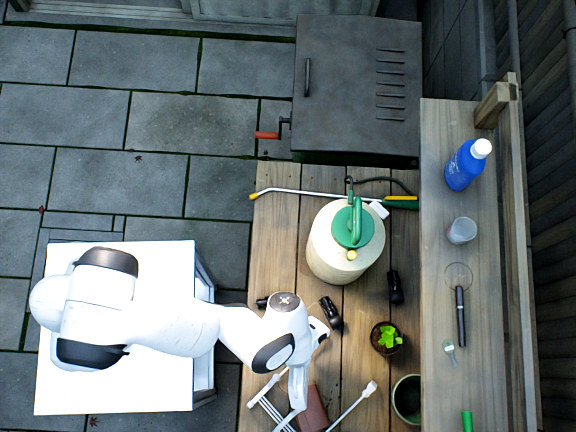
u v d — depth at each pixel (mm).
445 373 1167
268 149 2695
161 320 997
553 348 1392
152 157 2667
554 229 1426
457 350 1180
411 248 1718
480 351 1181
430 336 1186
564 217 1386
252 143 2701
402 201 1728
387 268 1700
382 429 1581
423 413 1147
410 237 1727
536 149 1566
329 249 1429
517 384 1063
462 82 2135
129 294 1033
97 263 1011
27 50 2794
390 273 1668
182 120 2722
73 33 2825
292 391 1350
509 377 1628
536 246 1519
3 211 2581
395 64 1901
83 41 2816
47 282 1059
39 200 2598
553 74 1477
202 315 1070
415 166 2695
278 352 1252
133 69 2784
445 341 1182
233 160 2676
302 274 1688
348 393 1603
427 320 1195
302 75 1887
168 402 1604
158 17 2860
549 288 1431
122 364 1627
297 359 1349
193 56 2812
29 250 2538
